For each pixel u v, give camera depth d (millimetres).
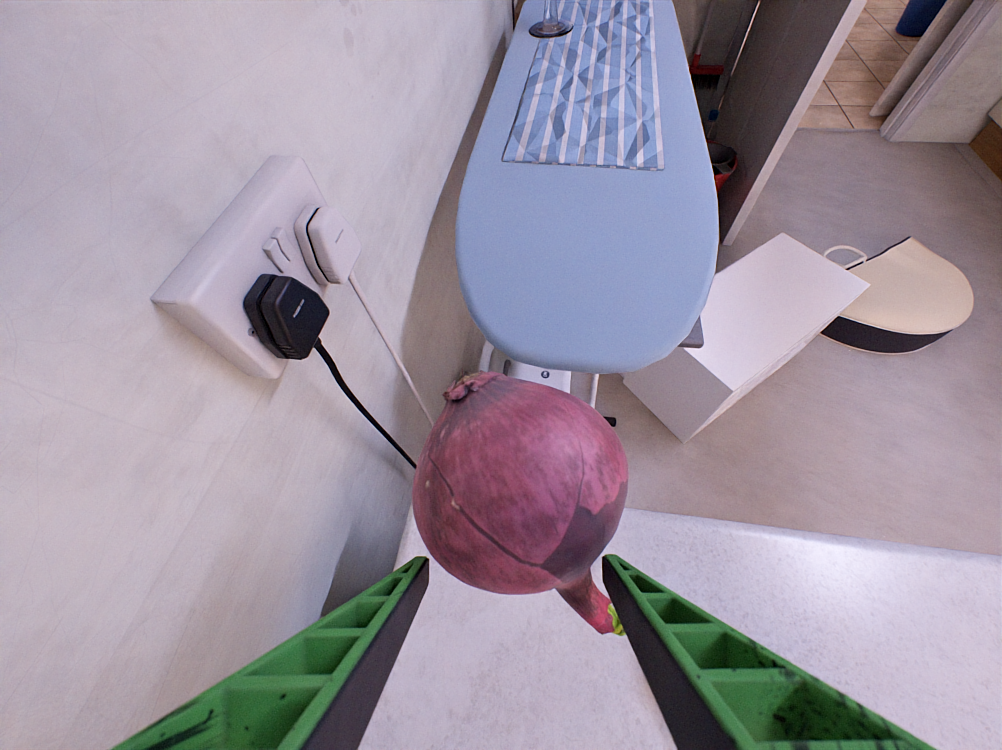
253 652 314
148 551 222
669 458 1226
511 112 674
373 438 492
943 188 1891
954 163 1995
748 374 961
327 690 65
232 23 244
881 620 294
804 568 314
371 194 432
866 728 58
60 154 169
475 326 1033
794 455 1217
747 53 1794
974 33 1720
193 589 253
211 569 266
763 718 66
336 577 433
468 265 475
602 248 482
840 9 1073
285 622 351
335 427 403
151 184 206
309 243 284
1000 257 1634
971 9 1732
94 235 183
